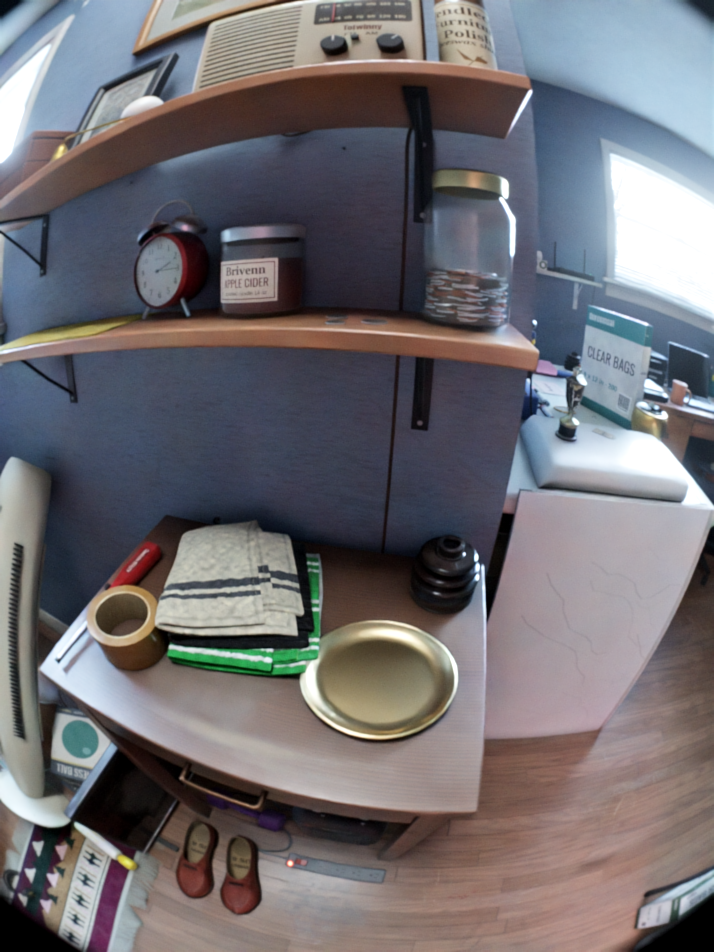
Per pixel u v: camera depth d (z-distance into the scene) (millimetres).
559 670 828
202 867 472
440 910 404
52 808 422
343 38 205
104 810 405
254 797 759
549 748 870
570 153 1458
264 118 324
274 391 566
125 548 784
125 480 697
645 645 768
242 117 310
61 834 385
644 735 794
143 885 355
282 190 443
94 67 313
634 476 708
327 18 198
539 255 1683
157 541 616
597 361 1138
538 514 725
